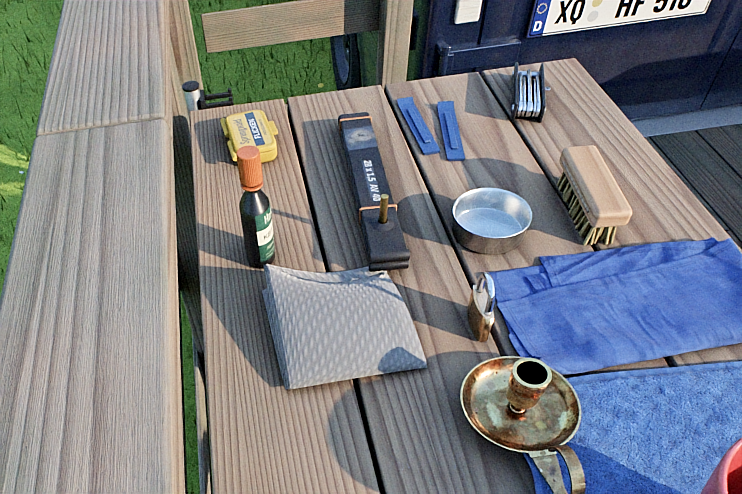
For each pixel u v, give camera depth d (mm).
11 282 361
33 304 348
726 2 1788
